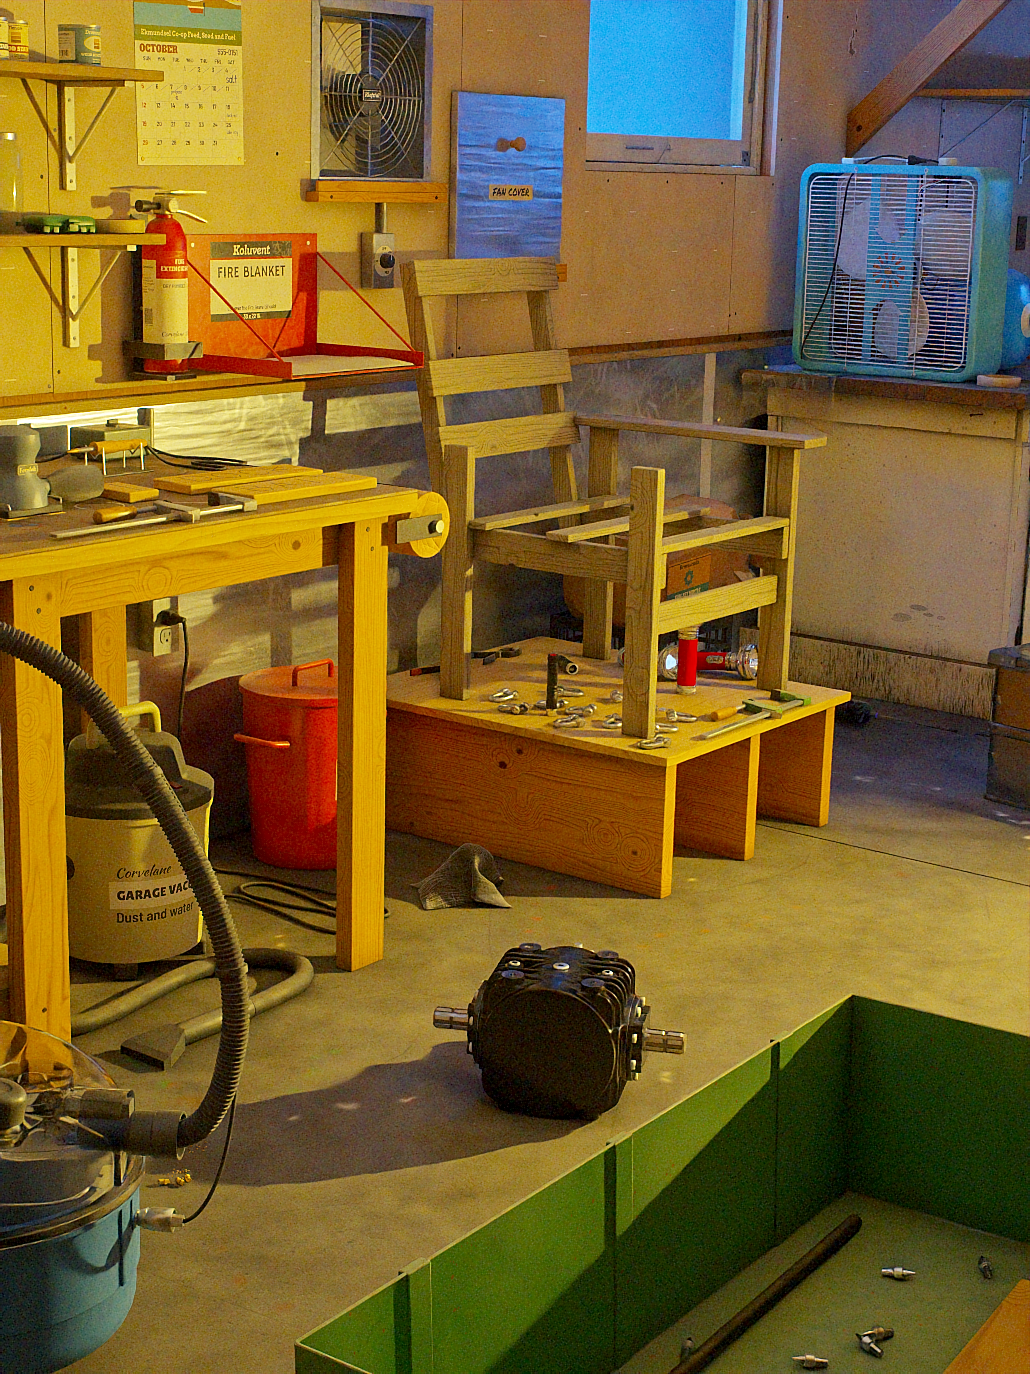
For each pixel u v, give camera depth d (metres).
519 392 5.167
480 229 4.959
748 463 6.077
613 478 4.882
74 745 3.764
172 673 4.381
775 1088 2.239
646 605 4.234
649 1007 3.307
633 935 4.052
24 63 3.627
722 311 5.895
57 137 3.962
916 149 6.646
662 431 4.741
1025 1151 2.259
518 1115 3.266
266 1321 2.664
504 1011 3.228
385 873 4.374
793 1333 2.113
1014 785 4.943
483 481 5.109
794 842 4.644
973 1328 2.117
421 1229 2.906
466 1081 3.383
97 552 3.133
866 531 5.919
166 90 4.154
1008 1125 2.266
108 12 4.010
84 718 4.151
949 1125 2.310
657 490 4.173
